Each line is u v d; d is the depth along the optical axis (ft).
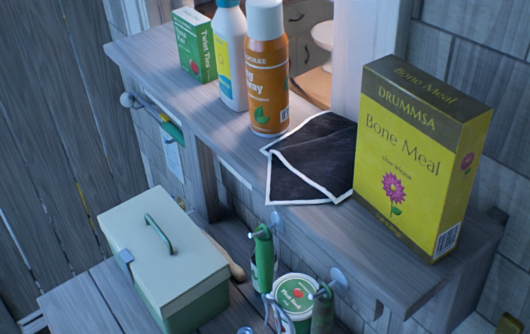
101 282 4.234
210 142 2.571
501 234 2.021
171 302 3.446
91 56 5.499
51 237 6.272
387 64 1.780
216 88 2.949
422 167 1.705
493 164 2.117
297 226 2.145
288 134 2.544
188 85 2.993
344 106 2.671
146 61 3.257
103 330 3.875
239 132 2.597
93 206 6.455
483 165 2.162
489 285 2.422
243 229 4.620
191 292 3.535
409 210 1.854
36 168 5.707
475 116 1.509
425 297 1.783
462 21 1.965
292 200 2.172
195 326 3.790
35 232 6.092
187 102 2.847
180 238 3.868
